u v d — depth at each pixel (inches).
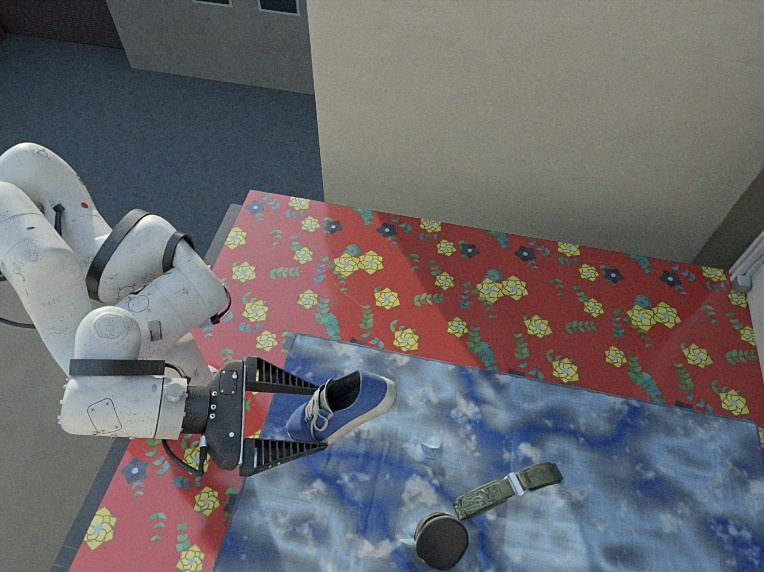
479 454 40.32
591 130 54.16
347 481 39.06
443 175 62.47
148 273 34.83
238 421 28.40
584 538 37.27
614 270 50.02
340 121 59.31
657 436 41.33
